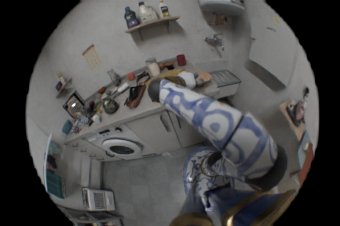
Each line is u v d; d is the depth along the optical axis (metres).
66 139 0.562
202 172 0.506
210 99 0.142
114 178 1.053
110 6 0.224
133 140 0.799
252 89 0.812
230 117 0.104
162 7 0.354
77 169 0.640
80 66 0.595
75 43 0.340
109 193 0.789
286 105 0.280
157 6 0.397
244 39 0.548
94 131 0.516
